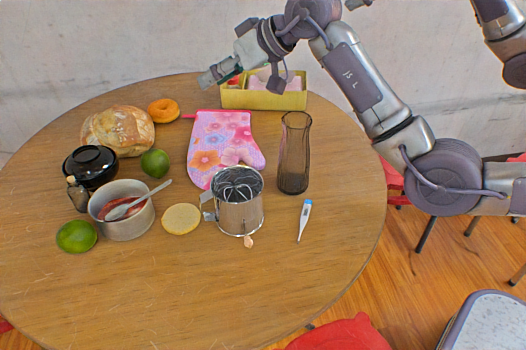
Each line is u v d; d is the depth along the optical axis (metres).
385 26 1.392
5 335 1.469
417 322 1.474
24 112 1.376
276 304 0.721
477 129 1.861
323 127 1.113
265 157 1.022
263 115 1.161
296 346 0.957
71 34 1.218
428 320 1.480
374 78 0.542
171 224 0.851
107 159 0.898
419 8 1.369
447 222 1.815
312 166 0.993
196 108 1.193
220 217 0.812
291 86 1.156
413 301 1.534
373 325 1.465
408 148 0.540
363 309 1.510
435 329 1.456
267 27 0.575
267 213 0.880
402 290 1.567
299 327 0.696
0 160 1.499
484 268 1.640
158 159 0.925
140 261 0.793
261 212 0.834
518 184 0.496
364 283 1.590
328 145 1.054
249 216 0.796
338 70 0.552
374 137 0.561
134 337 0.682
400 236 1.759
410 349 1.404
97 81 1.339
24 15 1.161
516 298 1.269
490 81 1.665
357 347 0.956
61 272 0.779
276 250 0.807
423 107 1.699
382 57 1.480
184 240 0.829
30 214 0.891
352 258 0.791
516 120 1.865
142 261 0.793
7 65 1.254
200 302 0.726
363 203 0.899
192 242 0.825
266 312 0.710
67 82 1.324
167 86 1.288
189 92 1.260
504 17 0.767
